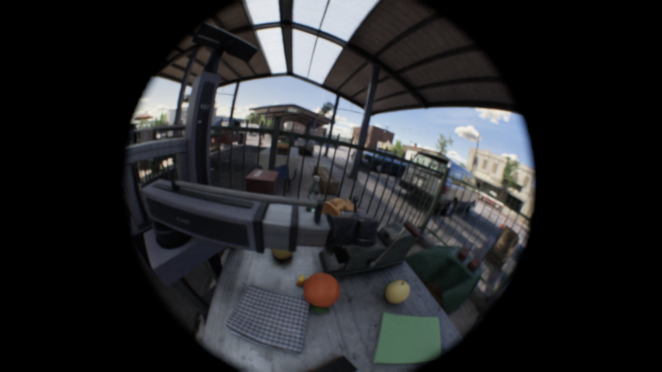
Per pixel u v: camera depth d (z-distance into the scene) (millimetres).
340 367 98
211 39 138
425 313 242
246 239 226
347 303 308
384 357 124
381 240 466
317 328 220
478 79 1399
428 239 1750
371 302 314
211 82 257
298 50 4354
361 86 6271
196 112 260
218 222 202
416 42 1855
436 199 1664
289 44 3912
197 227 195
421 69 2847
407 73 3482
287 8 1653
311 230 264
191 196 204
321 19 2058
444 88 2959
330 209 675
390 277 417
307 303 251
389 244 392
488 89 1381
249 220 214
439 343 108
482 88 1566
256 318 173
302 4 1500
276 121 902
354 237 297
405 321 226
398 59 3001
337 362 110
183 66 2231
